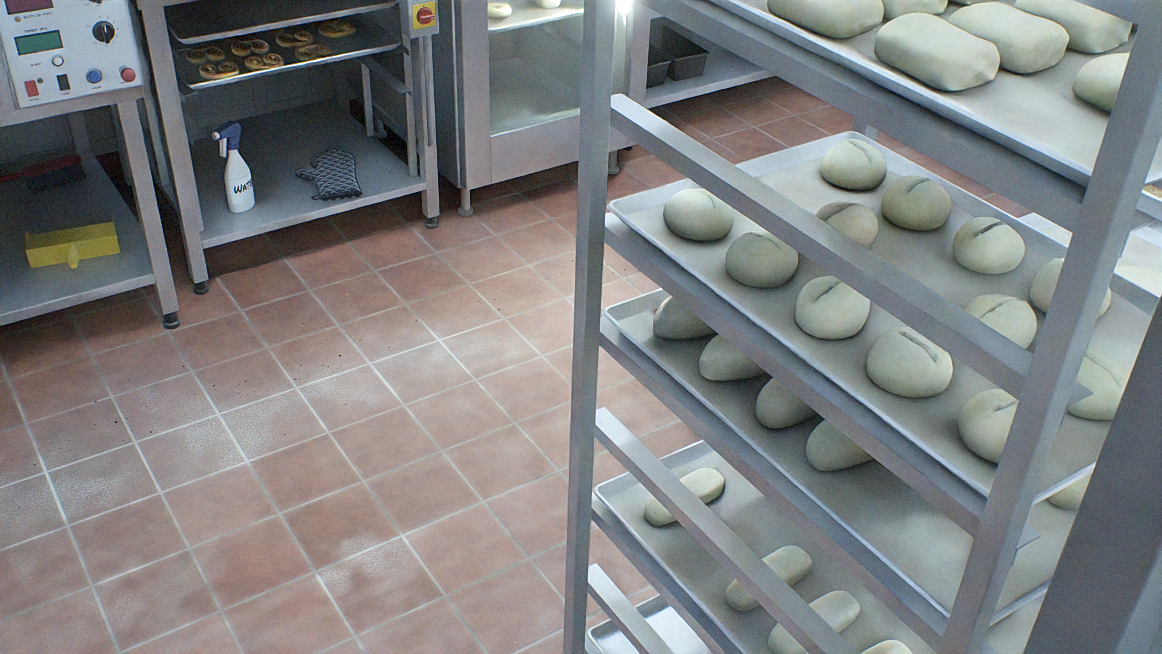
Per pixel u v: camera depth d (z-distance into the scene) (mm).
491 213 3647
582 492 1576
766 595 1289
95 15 2530
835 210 1293
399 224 3574
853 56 943
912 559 1128
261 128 3718
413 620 2310
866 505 1189
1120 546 760
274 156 3562
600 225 1339
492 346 3071
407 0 3055
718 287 1206
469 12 3176
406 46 3248
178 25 2984
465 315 3184
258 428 2772
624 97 1279
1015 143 841
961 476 981
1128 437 729
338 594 2359
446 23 3250
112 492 2579
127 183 3631
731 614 1452
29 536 2463
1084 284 781
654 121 1231
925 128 891
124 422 2775
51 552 2428
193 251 3146
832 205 1303
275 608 2324
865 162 1406
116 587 2356
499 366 3000
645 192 1369
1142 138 716
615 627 1806
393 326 3131
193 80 2997
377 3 3158
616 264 3423
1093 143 866
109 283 2937
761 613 1455
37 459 2659
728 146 4085
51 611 2300
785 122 4261
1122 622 778
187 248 3134
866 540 1122
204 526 2503
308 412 2826
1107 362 1074
